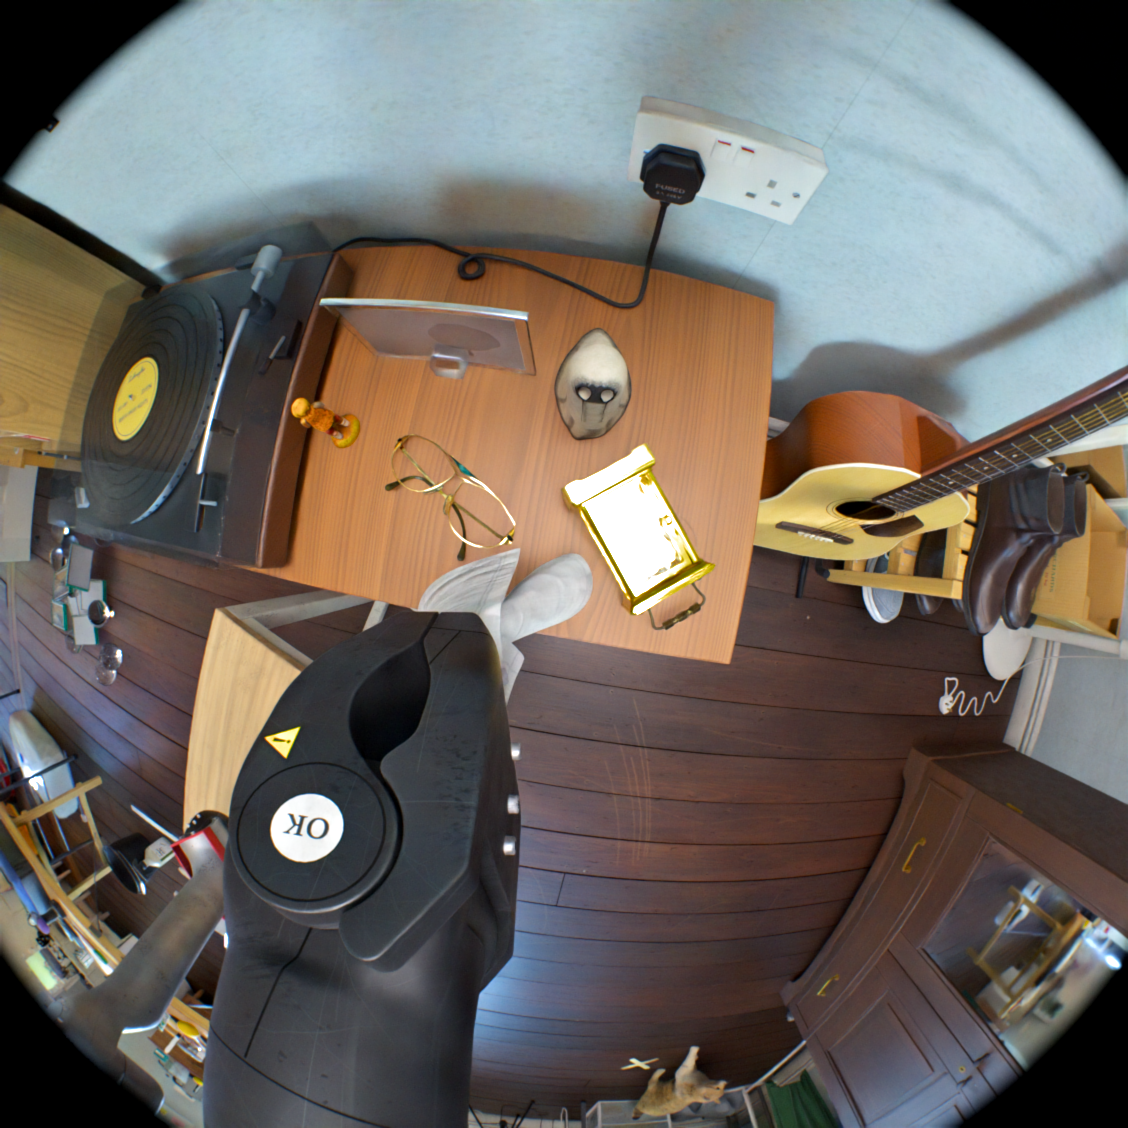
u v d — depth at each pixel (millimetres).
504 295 430
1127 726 445
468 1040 62
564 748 1076
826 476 502
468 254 423
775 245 361
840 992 817
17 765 1140
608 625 441
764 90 166
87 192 138
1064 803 511
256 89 145
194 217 316
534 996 1113
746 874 1089
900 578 753
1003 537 511
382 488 438
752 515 436
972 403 489
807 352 567
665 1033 1124
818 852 1086
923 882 780
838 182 236
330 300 300
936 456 395
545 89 211
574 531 438
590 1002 1113
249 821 76
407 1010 57
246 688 409
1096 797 450
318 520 439
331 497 438
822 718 1070
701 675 1067
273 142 232
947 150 129
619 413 411
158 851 1017
